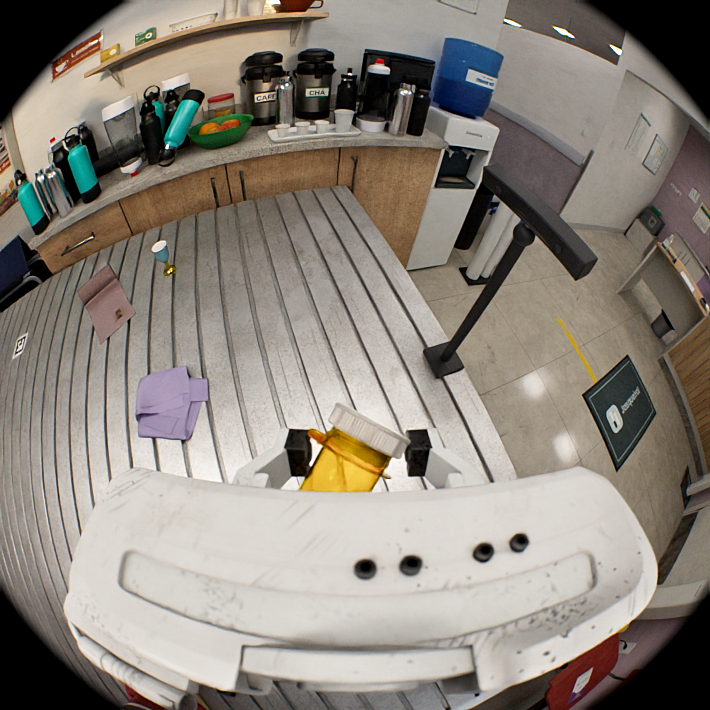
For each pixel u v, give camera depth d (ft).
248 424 1.521
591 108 4.127
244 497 0.284
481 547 0.215
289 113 2.447
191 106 1.913
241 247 2.174
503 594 0.178
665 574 2.139
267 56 1.922
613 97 3.149
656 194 7.395
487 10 1.756
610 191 6.790
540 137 6.499
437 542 0.236
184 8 0.999
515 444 4.218
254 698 0.686
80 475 1.141
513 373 4.869
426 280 5.714
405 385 1.688
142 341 1.638
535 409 4.558
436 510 0.272
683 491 3.617
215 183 2.556
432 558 0.220
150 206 2.383
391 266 2.151
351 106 2.579
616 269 7.645
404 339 1.841
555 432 4.369
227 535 0.237
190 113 1.959
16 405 1.188
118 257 2.002
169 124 2.041
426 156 3.141
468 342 5.082
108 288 1.755
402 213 3.924
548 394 4.733
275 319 1.818
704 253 5.671
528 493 0.275
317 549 0.233
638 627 1.460
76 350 1.528
